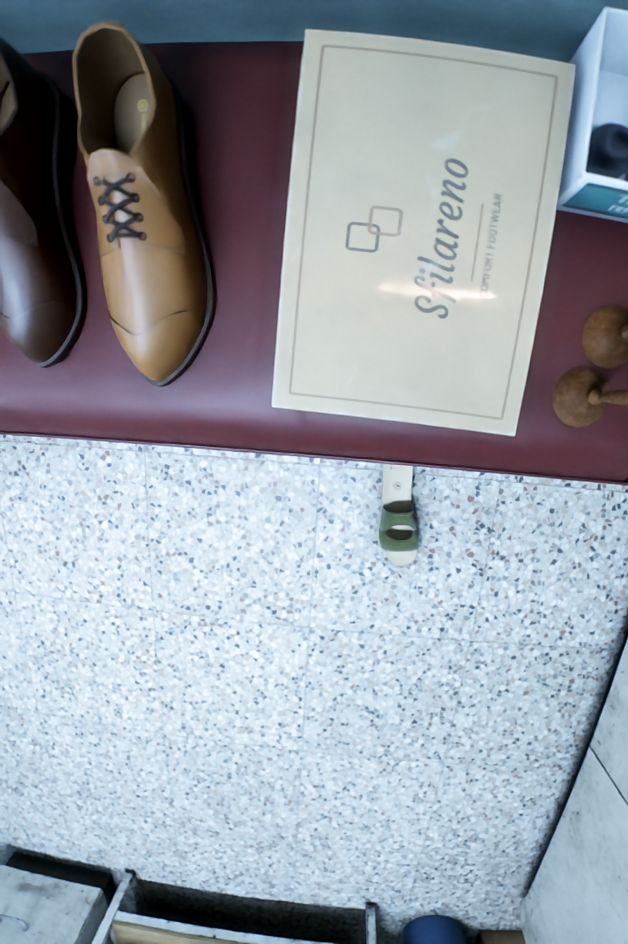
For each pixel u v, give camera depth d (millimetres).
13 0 322
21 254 315
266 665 998
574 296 358
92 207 358
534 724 1011
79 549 942
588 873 849
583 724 1006
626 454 403
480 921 1243
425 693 998
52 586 973
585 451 401
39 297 336
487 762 1050
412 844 1145
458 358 337
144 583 956
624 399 306
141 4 332
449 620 943
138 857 1229
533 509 867
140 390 401
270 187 346
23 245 313
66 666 1035
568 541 881
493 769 1055
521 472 453
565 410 378
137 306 323
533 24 327
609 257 347
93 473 892
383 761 1062
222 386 395
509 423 349
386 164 302
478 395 344
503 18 326
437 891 1204
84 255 369
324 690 1009
